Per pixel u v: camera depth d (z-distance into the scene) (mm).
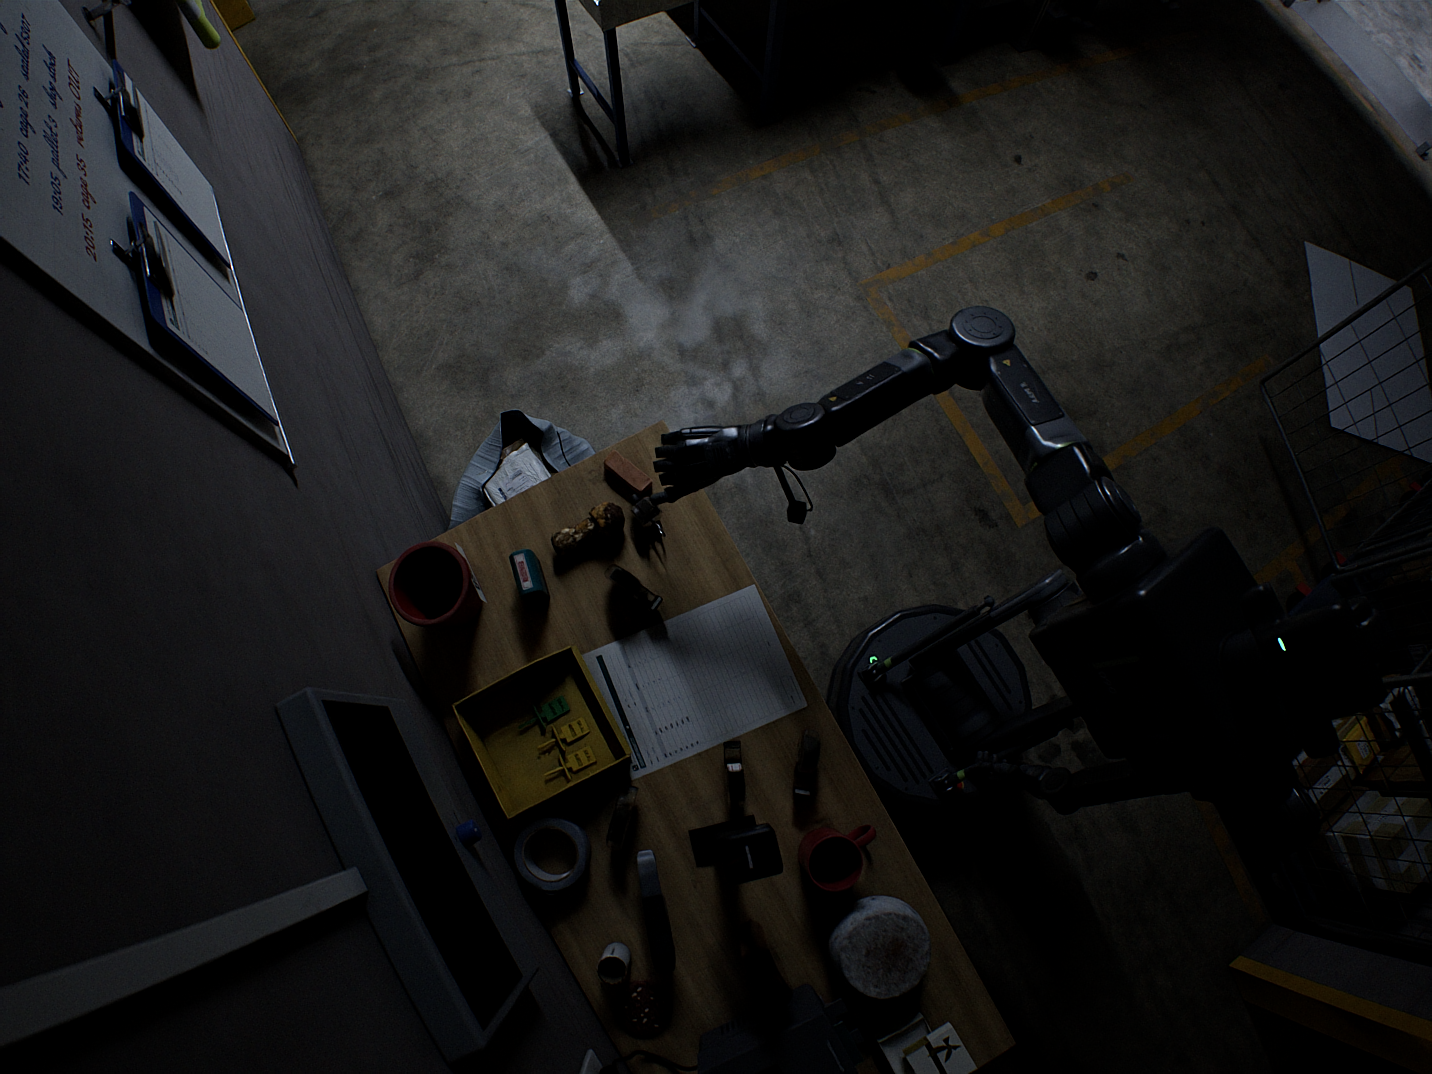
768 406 2265
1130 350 2344
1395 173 2656
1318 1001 1462
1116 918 1909
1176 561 765
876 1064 1019
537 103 2559
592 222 2422
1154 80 2689
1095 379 2313
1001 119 2581
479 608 1177
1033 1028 1834
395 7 2719
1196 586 754
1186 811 1983
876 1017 1038
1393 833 1422
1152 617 748
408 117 2548
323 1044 448
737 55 2630
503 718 1139
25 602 383
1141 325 2370
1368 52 2882
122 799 394
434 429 2237
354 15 2712
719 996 1046
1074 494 837
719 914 1077
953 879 1943
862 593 2133
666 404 2263
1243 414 2299
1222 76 2729
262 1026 401
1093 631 861
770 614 1188
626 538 1214
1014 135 2562
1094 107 2623
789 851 1101
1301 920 1808
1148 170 2550
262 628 714
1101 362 2329
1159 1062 1795
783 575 2143
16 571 384
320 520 1054
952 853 1961
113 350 627
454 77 2599
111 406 587
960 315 1013
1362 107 2759
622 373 2286
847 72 2618
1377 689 515
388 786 718
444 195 2452
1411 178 2657
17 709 339
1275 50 2815
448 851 776
